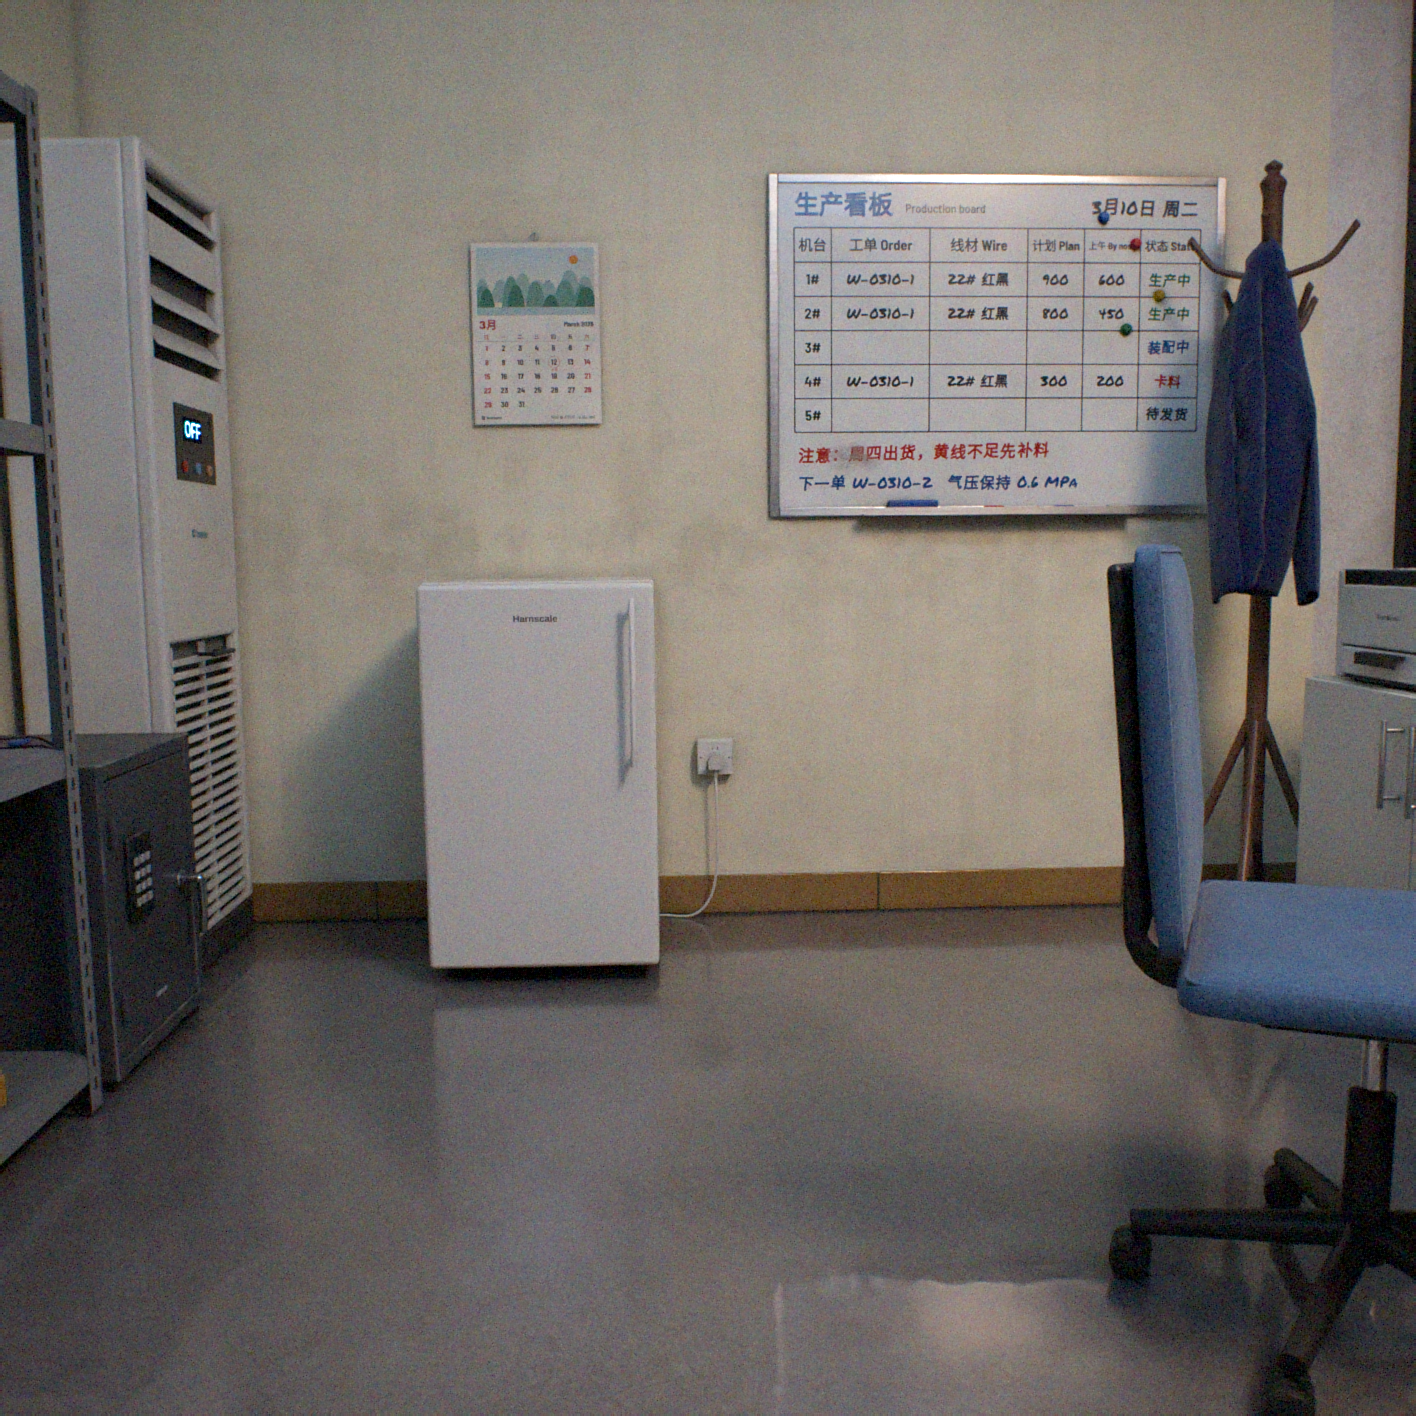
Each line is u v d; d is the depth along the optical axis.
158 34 2.947
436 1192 1.820
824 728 3.196
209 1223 1.735
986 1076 2.207
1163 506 3.146
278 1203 1.790
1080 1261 1.621
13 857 2.106
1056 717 3.215
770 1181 1.844
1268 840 3.273
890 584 3.161
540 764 2.646
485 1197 1.805
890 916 3.194
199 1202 1.792
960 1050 2.325
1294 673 3.225
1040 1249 1.651
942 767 3.219
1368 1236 1.449
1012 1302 1.534
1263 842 3.273
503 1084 2.196
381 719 3.152
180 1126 2.036
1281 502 2.725
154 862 2.334
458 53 2.978
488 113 2.997
